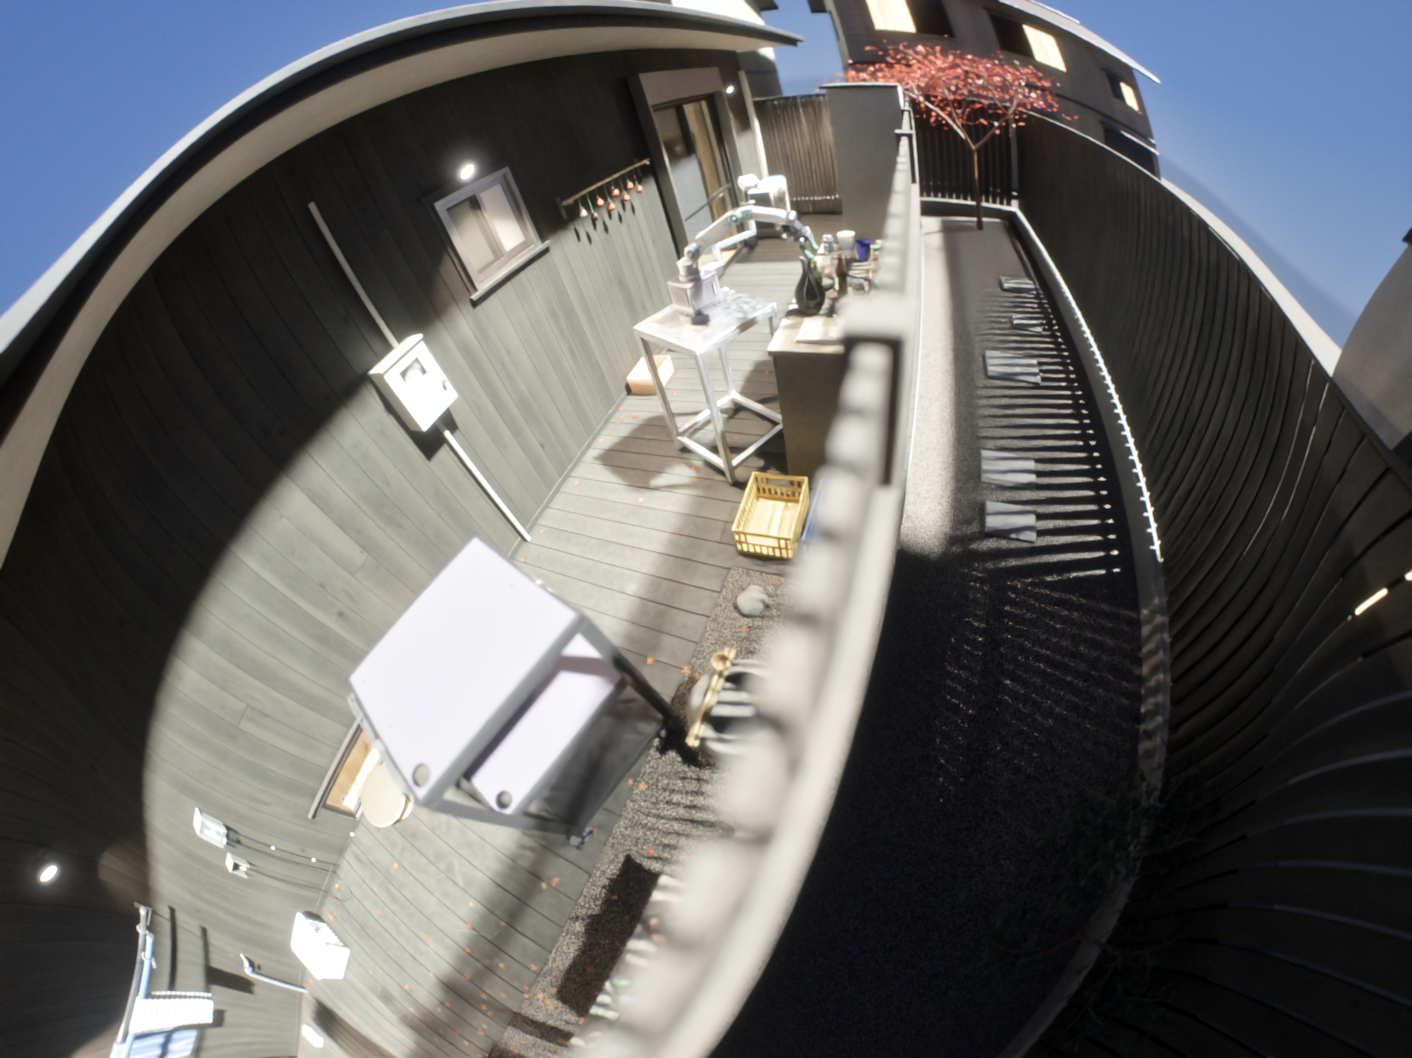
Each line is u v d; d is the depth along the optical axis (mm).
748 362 3532
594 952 1342
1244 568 850
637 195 3194
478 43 1106
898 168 864
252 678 1393
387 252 1673
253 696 1390
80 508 493
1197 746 885
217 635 1242
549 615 1169
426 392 1946
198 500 1142
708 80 3418
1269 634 522
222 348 1115
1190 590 1350
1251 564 787
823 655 310
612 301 3238
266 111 472
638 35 2037
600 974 1270
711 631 2183
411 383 1909
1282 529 510
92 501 581
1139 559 1952
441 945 1387
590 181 2708
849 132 3473
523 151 2148
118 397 662
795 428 2272
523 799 1217
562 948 1366
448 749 981
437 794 930
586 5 1175
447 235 1923
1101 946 492
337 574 1787
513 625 1177
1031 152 3704
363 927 1428
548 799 1647
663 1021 160
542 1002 1183
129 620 798
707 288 2119
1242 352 755
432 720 1044
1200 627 1183
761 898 307
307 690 1656
